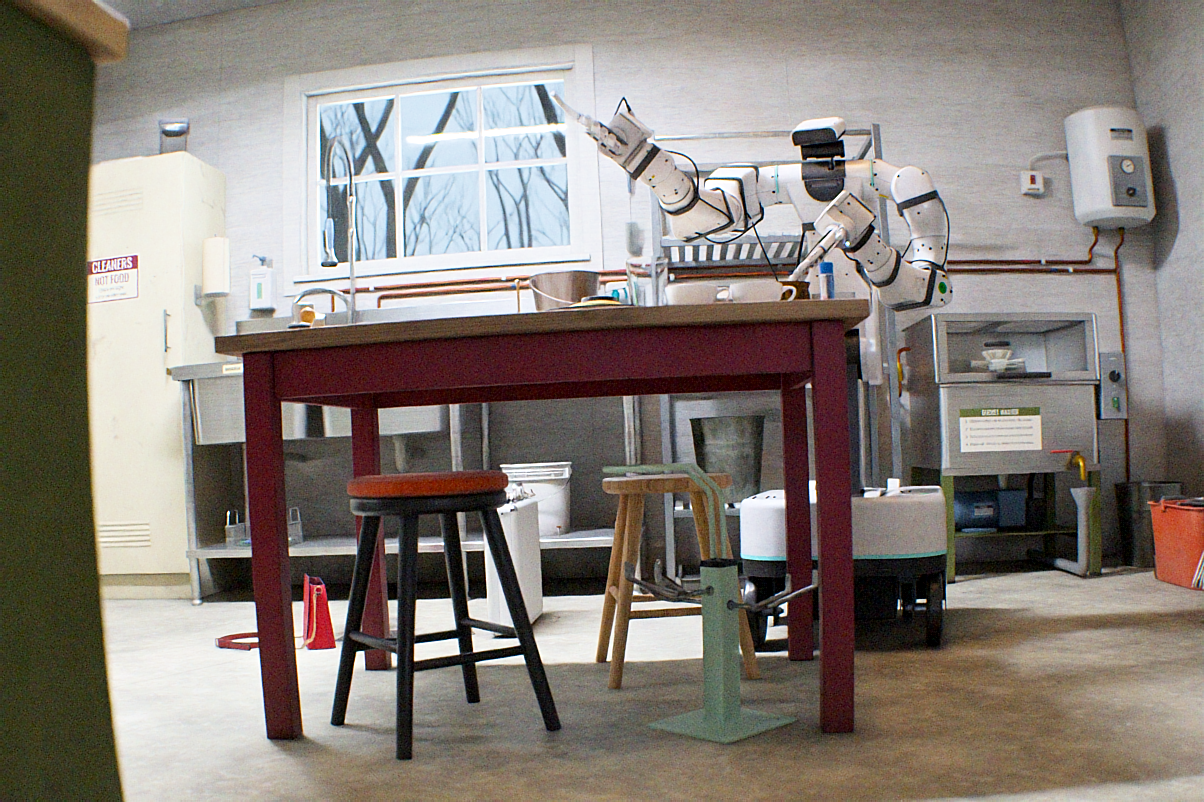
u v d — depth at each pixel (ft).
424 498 6.195
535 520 10.922
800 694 7.179
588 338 6.224
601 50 14.023
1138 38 12.825
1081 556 11.576
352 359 6.367
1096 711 6.058
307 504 14.755
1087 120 12.458
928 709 6.513
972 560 13.910
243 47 14.511
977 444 11.917
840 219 7.626
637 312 6.028
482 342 6.285
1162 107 12.464
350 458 14.659
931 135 13.649
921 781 5.117
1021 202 13.575
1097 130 12.378
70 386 2.486
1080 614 9.408
